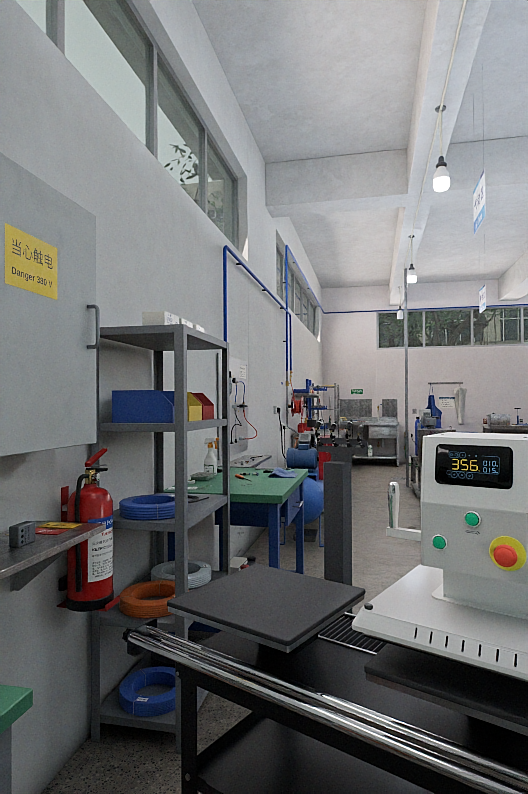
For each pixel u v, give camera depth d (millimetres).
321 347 10409
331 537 1395
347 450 1421
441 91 3196
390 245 7709
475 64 3591
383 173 4807
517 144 4565
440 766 753
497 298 9871
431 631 780
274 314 5455
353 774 1160
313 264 8740
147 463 2365
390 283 9409
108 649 2006
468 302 9981
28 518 1548
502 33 3290
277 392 5589
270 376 5215
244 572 1302
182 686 1142
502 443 764
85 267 1508
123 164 2160
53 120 1686
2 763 751
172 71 2913
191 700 1125
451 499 797
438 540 802
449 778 791
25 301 1246
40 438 1298
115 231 2088
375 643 1205
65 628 1729
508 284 9096
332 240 7456
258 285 4701
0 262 1163
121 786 1624
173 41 2720
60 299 1386
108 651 2006
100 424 1849
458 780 738
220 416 3432
